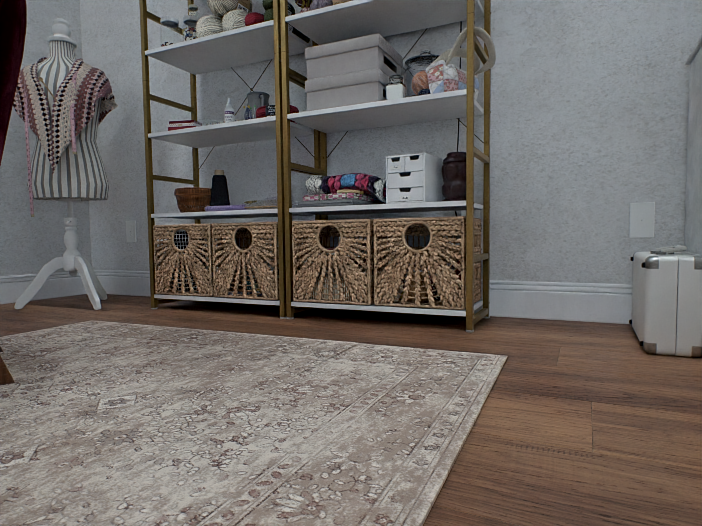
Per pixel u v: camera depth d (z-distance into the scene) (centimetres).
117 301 240.1
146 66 205.8
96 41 266.4
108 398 92.0
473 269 152.9
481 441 72.2
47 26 254.3
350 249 169.3
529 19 172.4
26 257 246.6
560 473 62.3
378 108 164.6
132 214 262.7
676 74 155.0
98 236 275.3
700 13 151.4
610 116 163.5
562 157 170.6
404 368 110.7
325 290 176.8
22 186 244.3
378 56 164.0
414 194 159.0
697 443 70.6
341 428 76.2
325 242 201.7
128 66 257.3
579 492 57.7
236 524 51.1
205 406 87.0
